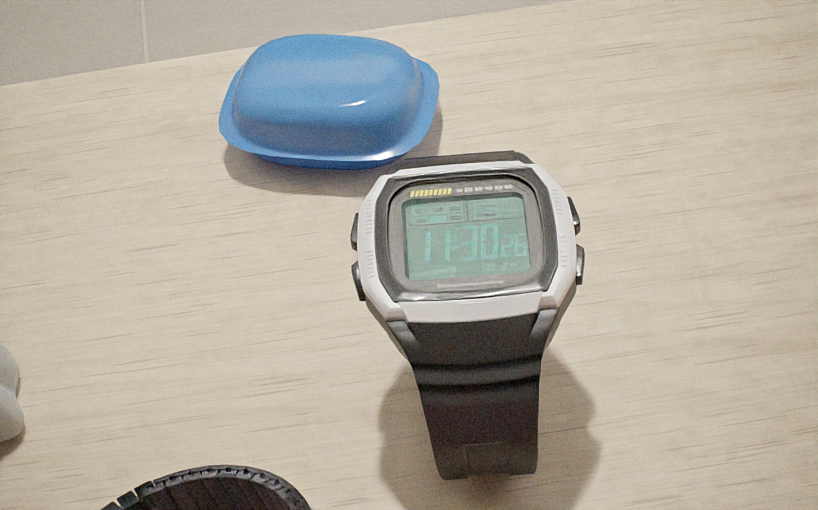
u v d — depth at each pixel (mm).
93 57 1761
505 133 427
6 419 374
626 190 412
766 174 412
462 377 334
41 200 426
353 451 371
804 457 360
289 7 1783
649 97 431
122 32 1781
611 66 439
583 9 454
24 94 451
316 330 393
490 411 335
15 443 380
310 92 413
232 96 430
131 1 1812
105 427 381
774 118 423
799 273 392
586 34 448
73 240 417
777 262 394
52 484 372
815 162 413
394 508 361
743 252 397
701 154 418
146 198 424
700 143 420
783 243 398
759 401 371
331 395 381
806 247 396
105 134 439
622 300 391
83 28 1791
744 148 418
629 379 377
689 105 428
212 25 1776
